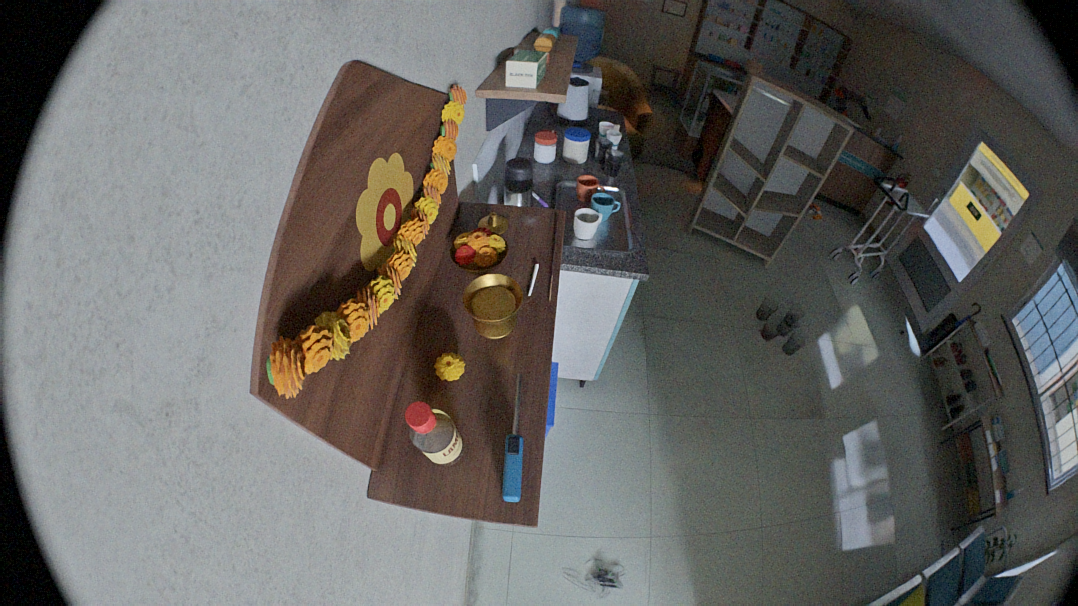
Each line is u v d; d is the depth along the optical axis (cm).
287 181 20.1
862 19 218.3
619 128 157.5
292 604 19.1
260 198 17.6
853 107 302.8
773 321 210.9
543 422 47.0
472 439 44.6
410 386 47.5
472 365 50.5
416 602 54.4
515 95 64.2
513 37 85.1
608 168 126.0
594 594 119.6
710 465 155.5
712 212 253.0
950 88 132.9
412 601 52.2
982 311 153.4
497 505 40.2
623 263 102.9
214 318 15.0
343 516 32.1
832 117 135.1
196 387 13.4
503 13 66.6
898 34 170.7
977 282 158.7
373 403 39.1
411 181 41.9
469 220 67.6
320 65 18.7
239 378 17.7
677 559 129.7
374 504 40.9
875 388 190.0
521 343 53.4
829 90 338.3
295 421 23.4
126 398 7.5
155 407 9.7
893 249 275.7
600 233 108.7
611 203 110.2
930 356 200.9
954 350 174.0
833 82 324.5
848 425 172.3
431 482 40.7
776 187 213.6
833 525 137.2
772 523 139.3
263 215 18.4
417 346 51.1
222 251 15.0
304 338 21.2
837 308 228.3
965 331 174.7
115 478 5.5
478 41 56.0
